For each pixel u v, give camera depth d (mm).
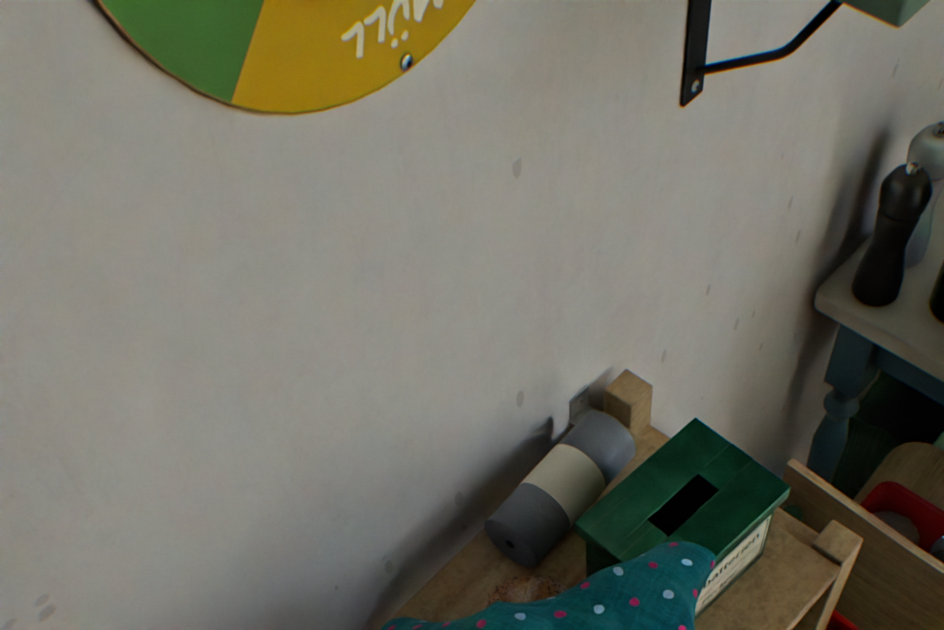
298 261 599
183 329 563
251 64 492
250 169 535
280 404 660
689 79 797
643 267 927
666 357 1082
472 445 879
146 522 629
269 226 567
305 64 515
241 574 734
